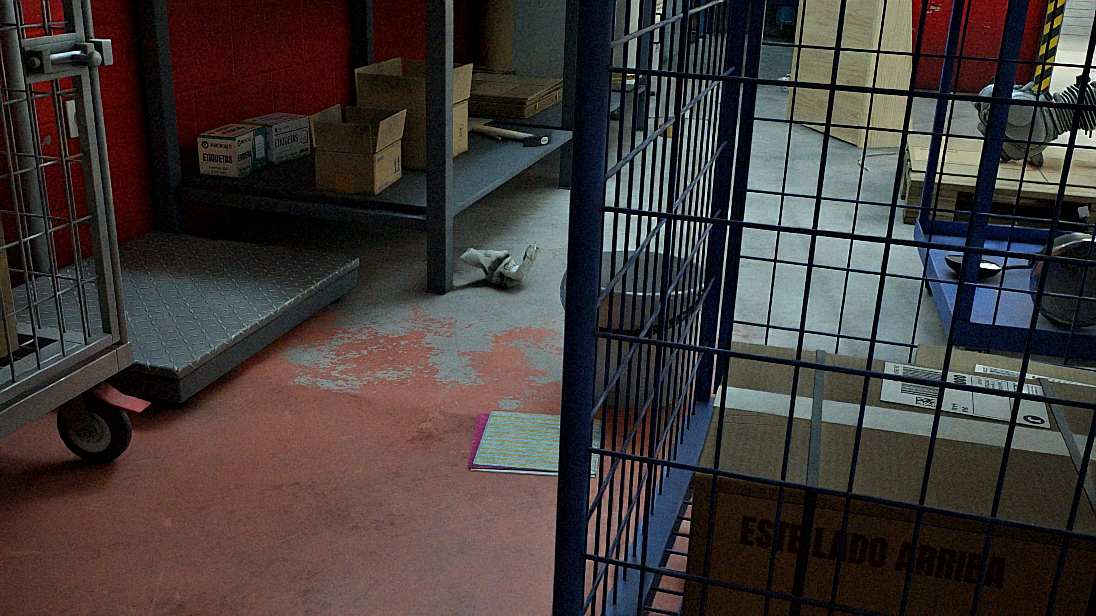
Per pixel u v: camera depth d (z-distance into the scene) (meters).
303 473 1.750
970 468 0.891
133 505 1.639
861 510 0.840
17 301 2.161
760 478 0.796
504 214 3.291
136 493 1.672
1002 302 2.252
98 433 1.724
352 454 1.817
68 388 1.618
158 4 2.577
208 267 2.405
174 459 1.778
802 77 4.870
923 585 0.847
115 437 1.723
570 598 0.875
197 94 2.877
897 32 4.335
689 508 1.691
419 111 2.878
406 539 1.578
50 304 2.152
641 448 1.164
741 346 1.128
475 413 1.982
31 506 1.625
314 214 2.635
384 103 2.899
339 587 1.461
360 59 3.689
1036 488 0.864
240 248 2.545
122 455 1.784
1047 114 3.456
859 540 0.848
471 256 2.629
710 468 0.808
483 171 2.956
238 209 3.144
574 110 0.742
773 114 5.181
